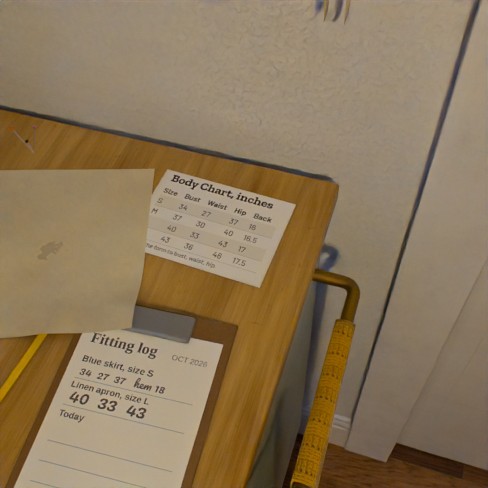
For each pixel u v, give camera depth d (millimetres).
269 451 798
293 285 623
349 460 1358
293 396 957
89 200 696
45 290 631
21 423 553
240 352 584
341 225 797
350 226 793
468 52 530
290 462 1360
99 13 650
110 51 688
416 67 580
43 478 520
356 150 687
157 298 621
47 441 538
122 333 595
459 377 1054
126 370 573
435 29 544
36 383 574
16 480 522
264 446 724
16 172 722
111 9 641
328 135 682
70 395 561
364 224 781
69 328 597
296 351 822
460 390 1088
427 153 658
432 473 1336
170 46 655
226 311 610
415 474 1336
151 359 578
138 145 742
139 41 663
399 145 661
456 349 987
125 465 524
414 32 553
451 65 567
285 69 631
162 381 566
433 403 1159
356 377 1121
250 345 588
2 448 541
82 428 544
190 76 679
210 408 551
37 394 568
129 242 659
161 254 650
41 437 540
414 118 627
